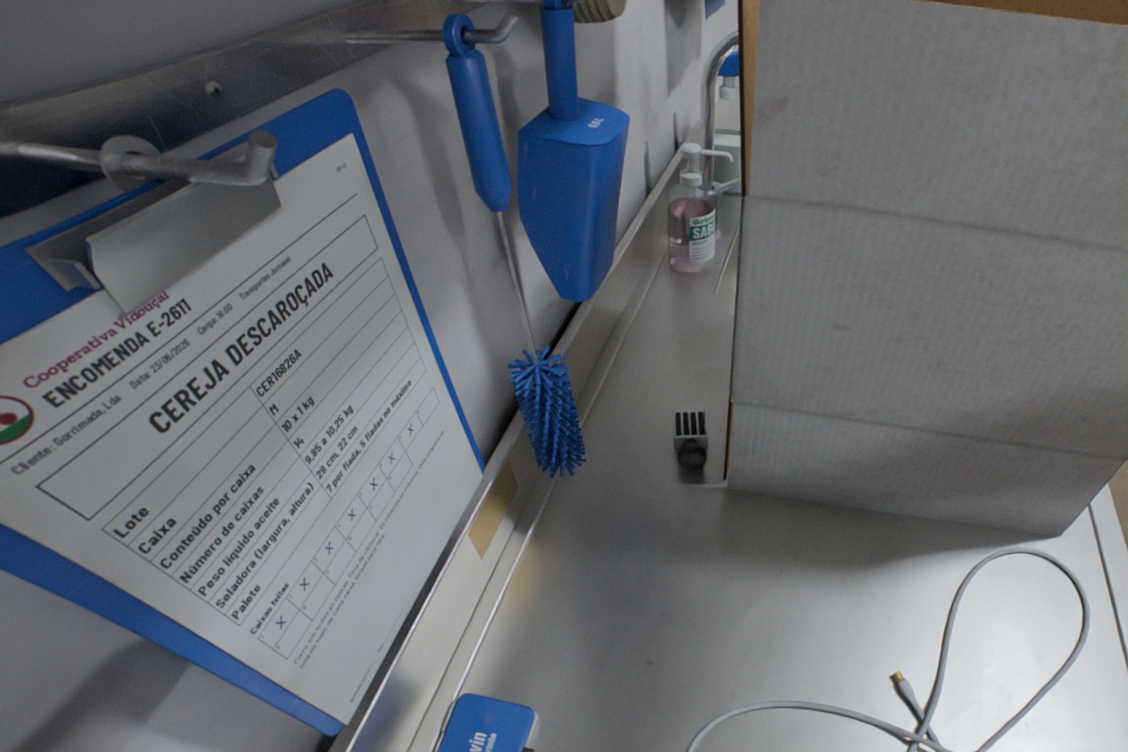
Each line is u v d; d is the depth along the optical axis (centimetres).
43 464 17.5
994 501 59.9
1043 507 59.2
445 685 50.2
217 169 17.9
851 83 34.4
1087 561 59.9
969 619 55.6
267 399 25.9
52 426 17.6
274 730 35.8
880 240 42.1
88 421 18.5
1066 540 61.8
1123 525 153.1
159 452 21.1
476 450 47.7
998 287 42.7
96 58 21.4
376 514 35.5
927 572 59.5
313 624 30.8
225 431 23.9
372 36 31.4
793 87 35.4
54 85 20.4
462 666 51.6
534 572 59.2
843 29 32.2
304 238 26.5
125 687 26.2
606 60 73.8
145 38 22.8
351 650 34.3
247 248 23.5
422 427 39.3
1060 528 61.2
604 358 81.7
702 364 81.7
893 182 38.7
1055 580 58.4
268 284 25.0
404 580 39.4
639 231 90.2
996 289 42.8
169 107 23.4
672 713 49.6
